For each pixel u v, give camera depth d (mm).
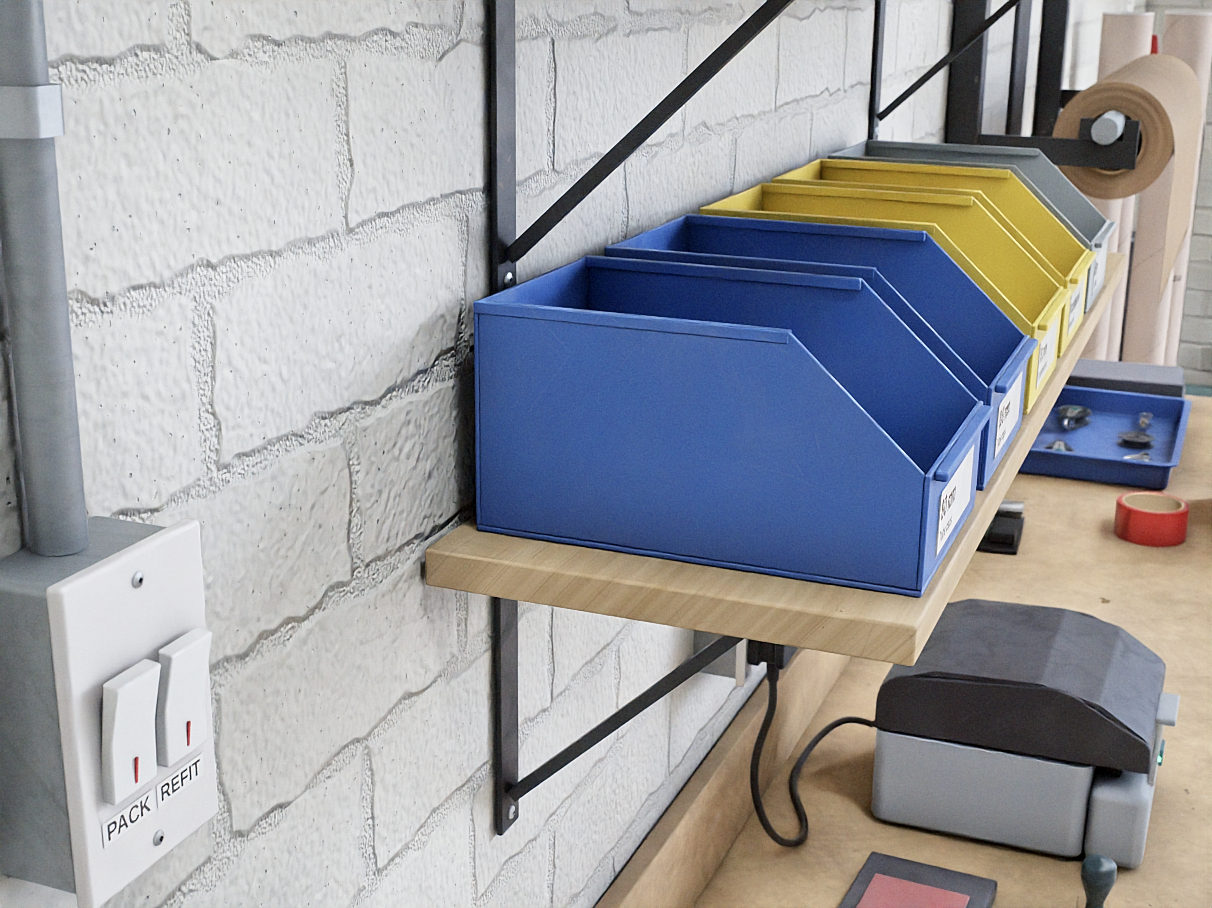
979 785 1431
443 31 806
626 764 1207
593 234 1021
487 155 868
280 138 684
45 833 557
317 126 709
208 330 653
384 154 766
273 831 747
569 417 832
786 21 1360
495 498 861
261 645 718
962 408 903
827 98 1516
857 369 920
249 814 726
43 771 549
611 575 812
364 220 757
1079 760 1390
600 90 1003
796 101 1418
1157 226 3174
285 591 732
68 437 548
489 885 992
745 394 792
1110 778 1411
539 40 911
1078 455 2448
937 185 1410
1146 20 3243
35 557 555
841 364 923
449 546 849
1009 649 1461
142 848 577
